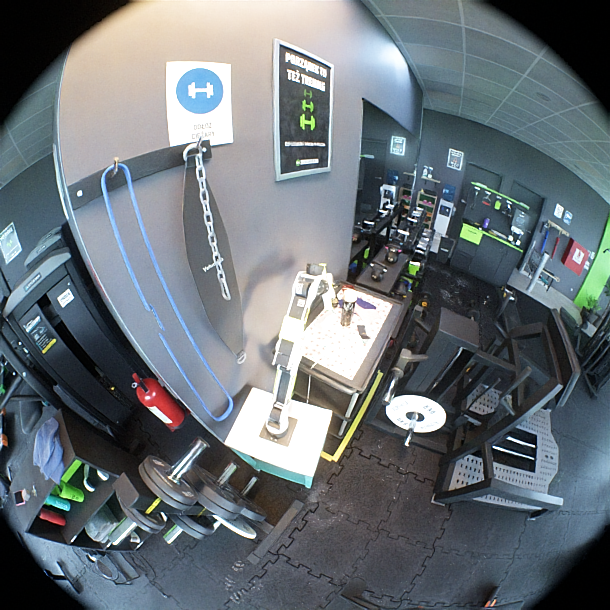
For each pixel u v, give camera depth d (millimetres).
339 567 859
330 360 1120
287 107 588
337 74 663
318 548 981
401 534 1005
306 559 915
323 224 1212
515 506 807
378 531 1050
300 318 749
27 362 1701
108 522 535
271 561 891
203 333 762
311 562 897
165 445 1459
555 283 3282
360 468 1426
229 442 885
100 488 555
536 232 3101
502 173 2937
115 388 1334
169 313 602
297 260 1132
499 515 885
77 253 2687
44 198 1513
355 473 1399
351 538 1029
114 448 812
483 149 2881
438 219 4268
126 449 1249
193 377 786
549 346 737
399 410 1449
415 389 1323
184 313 655
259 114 528
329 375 1036
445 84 1450
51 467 310
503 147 2536
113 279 406
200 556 835
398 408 1441
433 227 4774
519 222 2455
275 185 767
